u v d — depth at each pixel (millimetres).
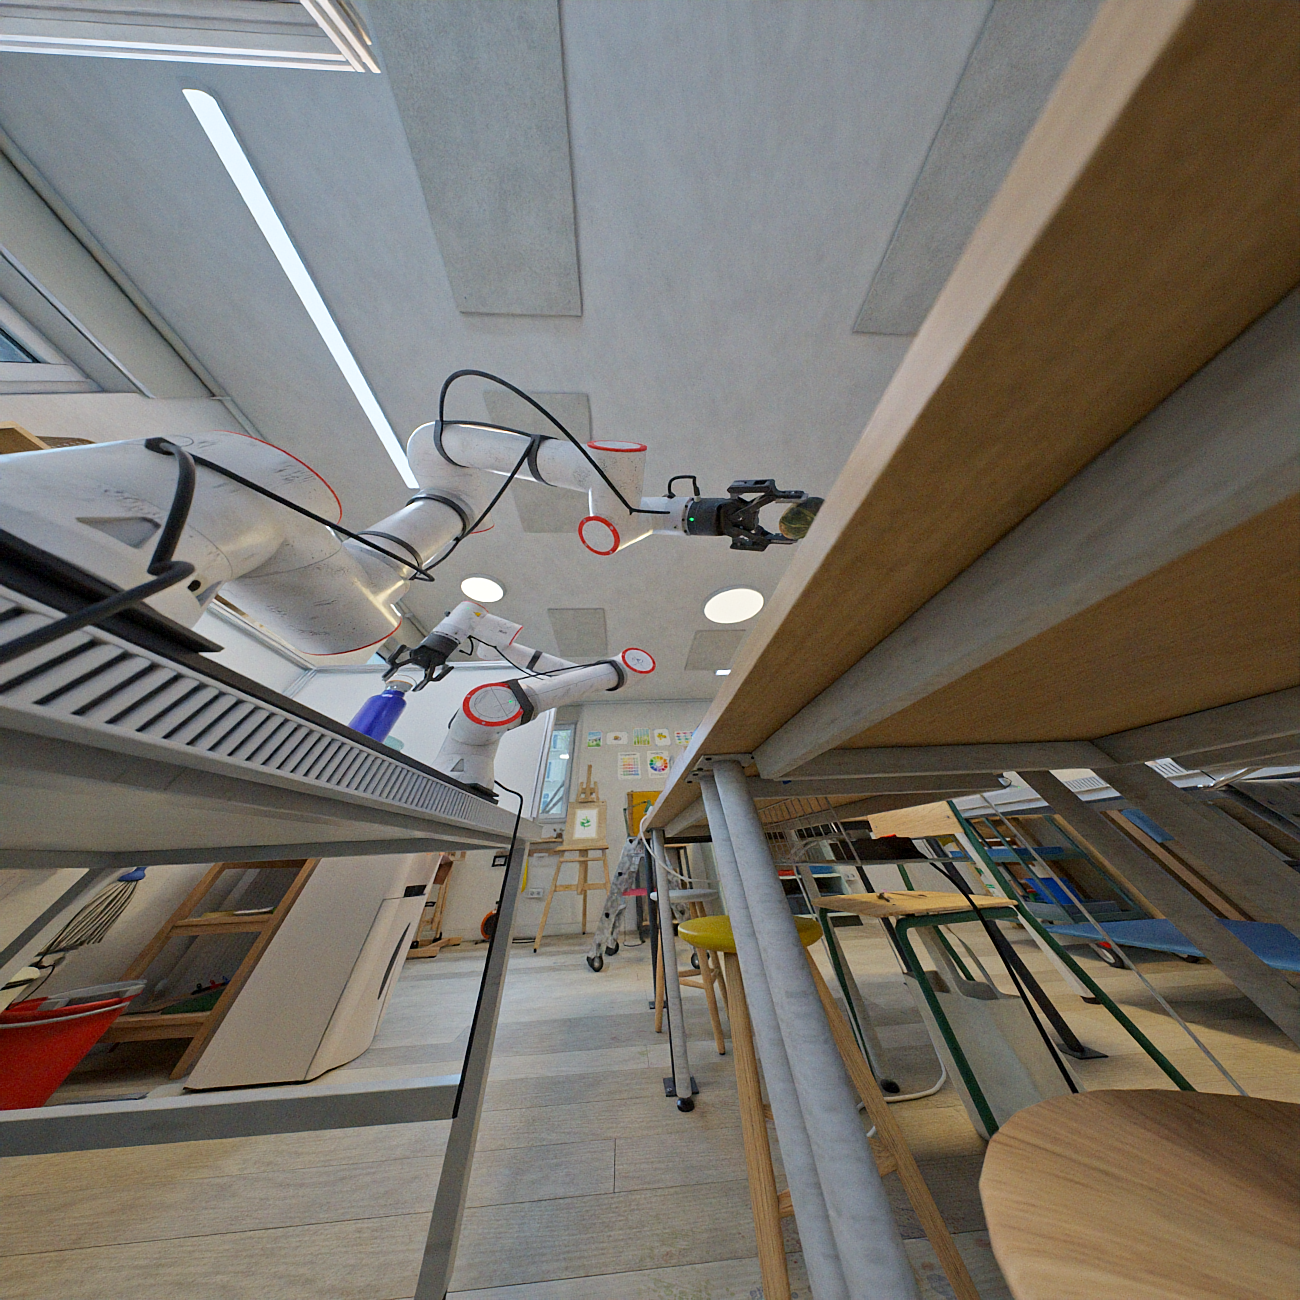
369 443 1876
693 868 3289
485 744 671
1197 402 92
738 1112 773
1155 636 215
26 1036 911
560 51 982
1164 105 59
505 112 1057
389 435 1795
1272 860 381
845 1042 551
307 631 336
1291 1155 144
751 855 338
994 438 106
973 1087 557
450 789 433
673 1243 515
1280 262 76
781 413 1838
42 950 1070
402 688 688
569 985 1648
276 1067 984
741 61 1020
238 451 254
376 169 1149
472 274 1341
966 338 86
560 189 1182
